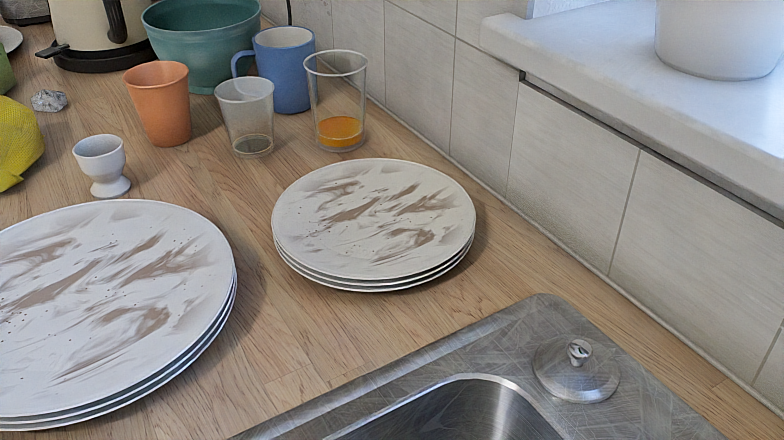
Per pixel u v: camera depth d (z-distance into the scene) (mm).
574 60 509
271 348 532
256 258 625
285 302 576
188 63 856
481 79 668
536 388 495
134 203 638
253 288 591
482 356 521
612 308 568
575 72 506
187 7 947
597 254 599
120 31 909
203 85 897
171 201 703
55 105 893
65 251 597
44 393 457
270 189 721
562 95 584
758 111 438
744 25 442
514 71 619
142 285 559
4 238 596
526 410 495
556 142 599
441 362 517
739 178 411
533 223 662
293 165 762
